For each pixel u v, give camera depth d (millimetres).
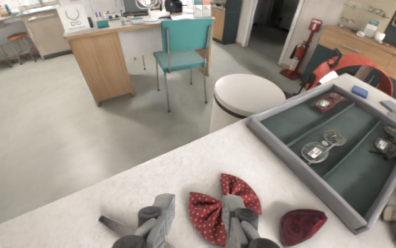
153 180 253
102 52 1398
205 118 1642
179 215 219
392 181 232
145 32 1694
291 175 270
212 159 287
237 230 73
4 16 1990
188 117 1641
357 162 286
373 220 188
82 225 200
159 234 73
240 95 723
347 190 245
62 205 215
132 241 61
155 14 1767
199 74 2302
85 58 1352
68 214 208
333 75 1295
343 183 254
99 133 1432
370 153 303
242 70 2470
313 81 1352
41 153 1240
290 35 2355
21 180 1060
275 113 371
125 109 1685
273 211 227
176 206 227
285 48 2504
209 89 2031
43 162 1183
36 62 2478
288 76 2372
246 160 289
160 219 80
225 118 751
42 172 1123
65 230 193
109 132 1447
